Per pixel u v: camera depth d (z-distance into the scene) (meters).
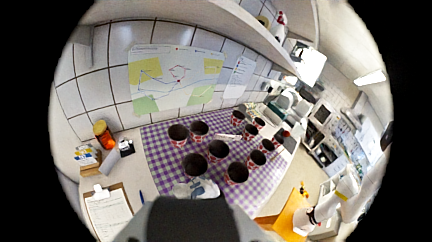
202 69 0.434
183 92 0.458
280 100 1.091
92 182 0.122
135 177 0.248
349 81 1.253
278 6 0.284
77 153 0.103
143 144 0.355
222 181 0.363
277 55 0.319
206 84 0.511
